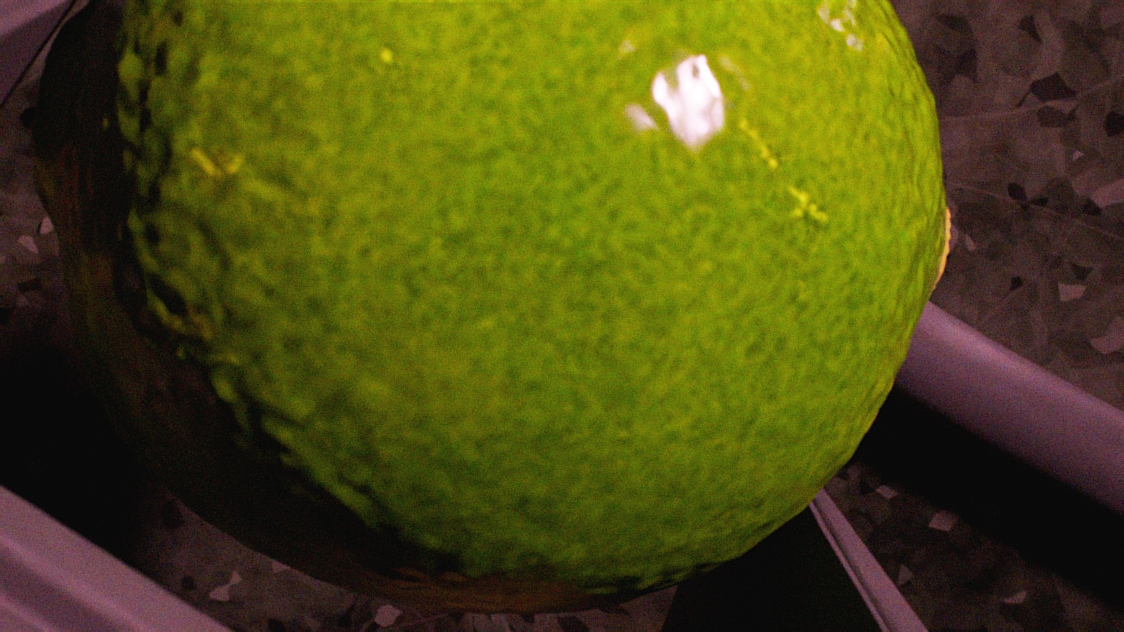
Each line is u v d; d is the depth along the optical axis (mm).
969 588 203
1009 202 189
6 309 213
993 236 190
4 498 57
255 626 220
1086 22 182
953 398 190
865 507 202
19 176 208
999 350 190
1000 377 189
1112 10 181
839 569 127
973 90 186
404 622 216
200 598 220
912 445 199
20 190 208
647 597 210
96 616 55
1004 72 185
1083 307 191
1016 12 183
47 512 220
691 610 142
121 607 56
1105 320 191
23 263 211
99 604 55
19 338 214
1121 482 189
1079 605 201
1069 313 192
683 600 144
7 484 220
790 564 133
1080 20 182
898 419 198
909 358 189
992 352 189
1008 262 191
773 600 132
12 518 56
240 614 220
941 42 185
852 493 202
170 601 58
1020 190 189
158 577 220
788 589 131
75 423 216
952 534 201
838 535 132
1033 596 202
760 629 131
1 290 212
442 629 216
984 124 187
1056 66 184
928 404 191
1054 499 198
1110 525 198
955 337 189
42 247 210
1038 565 201
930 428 198
